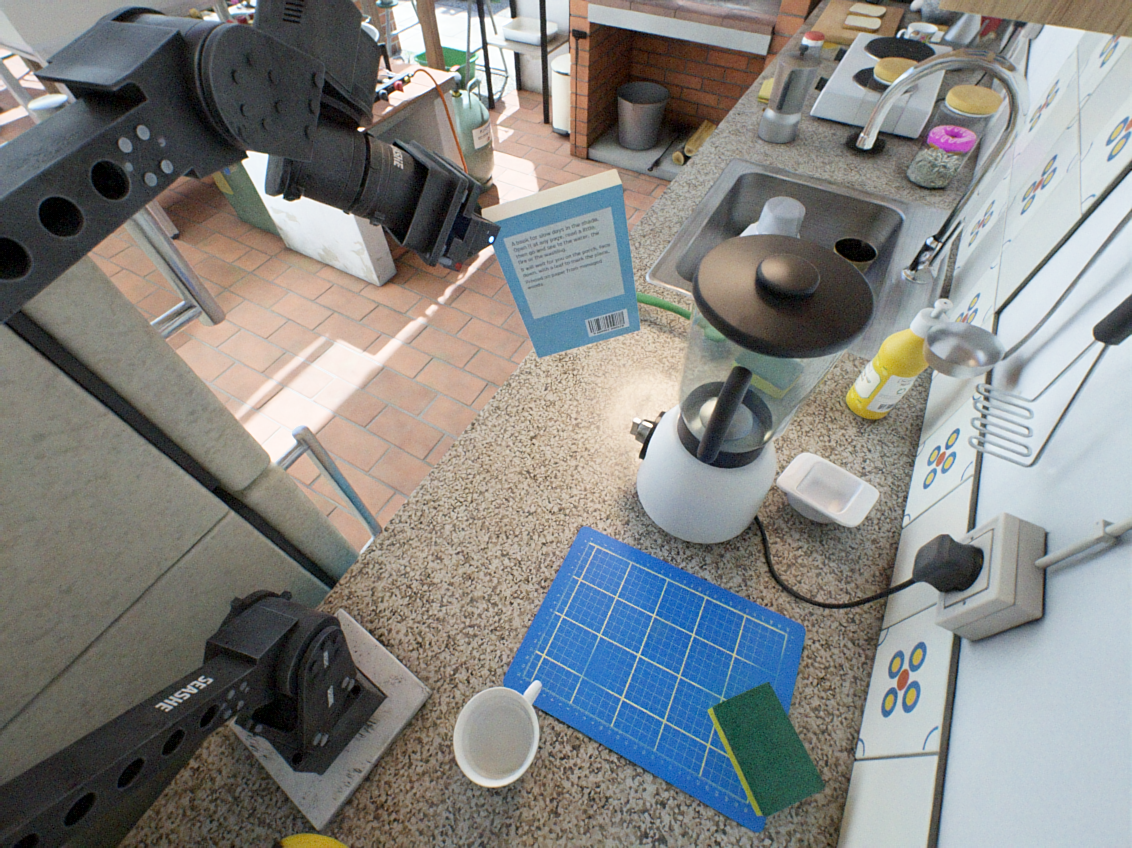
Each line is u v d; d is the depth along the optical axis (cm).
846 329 39.4
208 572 53.0
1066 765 31.1
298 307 229.5
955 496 58.1
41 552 38.3
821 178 119.3
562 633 61.1
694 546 67.6
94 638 44.9
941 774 40.7
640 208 273.2
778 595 63.8
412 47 406.1
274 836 50.5
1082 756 30.3
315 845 40.2
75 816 28.8
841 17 175.8
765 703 53.8
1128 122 57.9
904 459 75.1
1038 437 49.2
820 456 75.5
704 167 123.3
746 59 271.3
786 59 117.5
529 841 50.1
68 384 35.5
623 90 289.7
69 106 22.8
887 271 100.2
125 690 49.9
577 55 262.0
